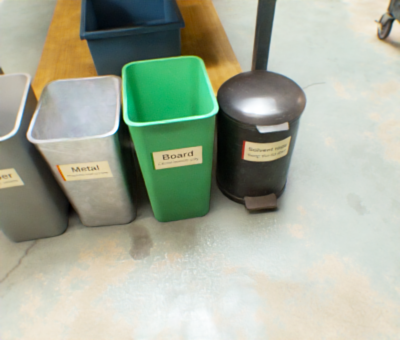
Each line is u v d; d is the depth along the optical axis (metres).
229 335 0.814
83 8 1.169
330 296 0.867
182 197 0.946
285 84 0.879
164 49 1.145
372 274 0.902
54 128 0.900
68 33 1.416
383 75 1.500
